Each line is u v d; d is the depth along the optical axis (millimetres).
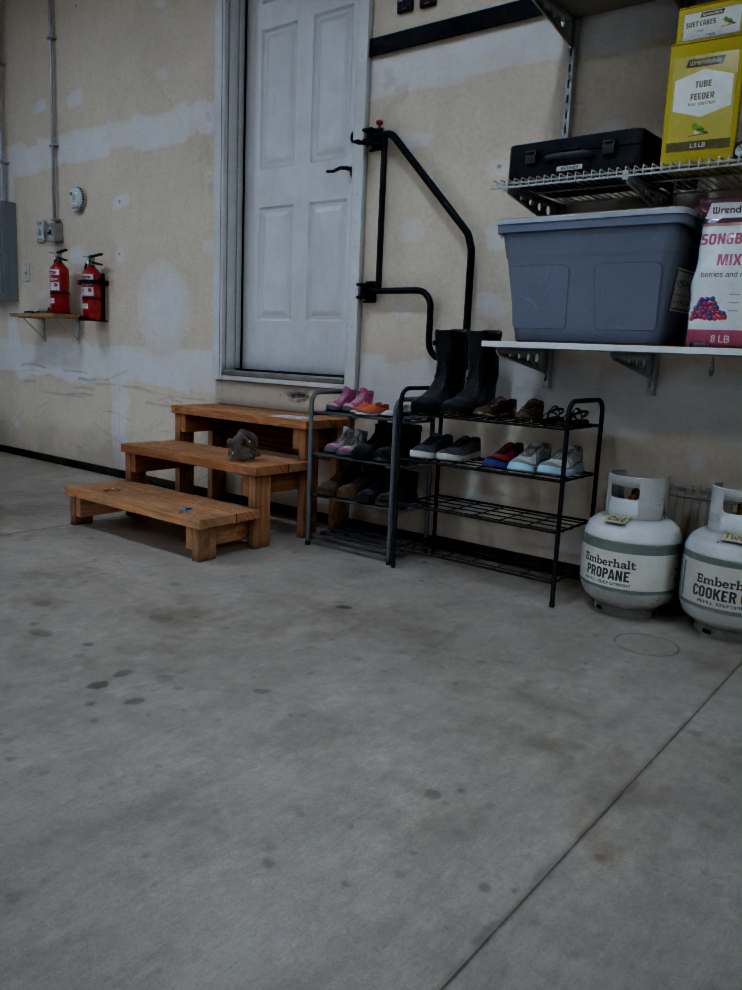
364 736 1692
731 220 2186
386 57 3228
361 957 1074
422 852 1306
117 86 4330
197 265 4087
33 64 4812
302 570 2932
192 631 2264
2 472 4742
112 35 4308
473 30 2951
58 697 1812
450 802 1456
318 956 1072
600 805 1466
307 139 3658
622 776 1572
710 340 2218
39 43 4747
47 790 1438
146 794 1439
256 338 4013
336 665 2065
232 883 1211
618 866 1290
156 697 1834
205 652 2114
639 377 2735
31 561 2896
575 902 1200
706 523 2651
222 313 3974
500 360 3062
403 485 3133
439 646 2230
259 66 3792
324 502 3722
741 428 2549
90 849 1276
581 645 2284
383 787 1497
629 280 2321
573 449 2696
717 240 2193
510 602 2656
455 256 3134
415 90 3160
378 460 3129
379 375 3435
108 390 4704
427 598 2661
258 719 1748
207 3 3829
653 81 2594
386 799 1457
